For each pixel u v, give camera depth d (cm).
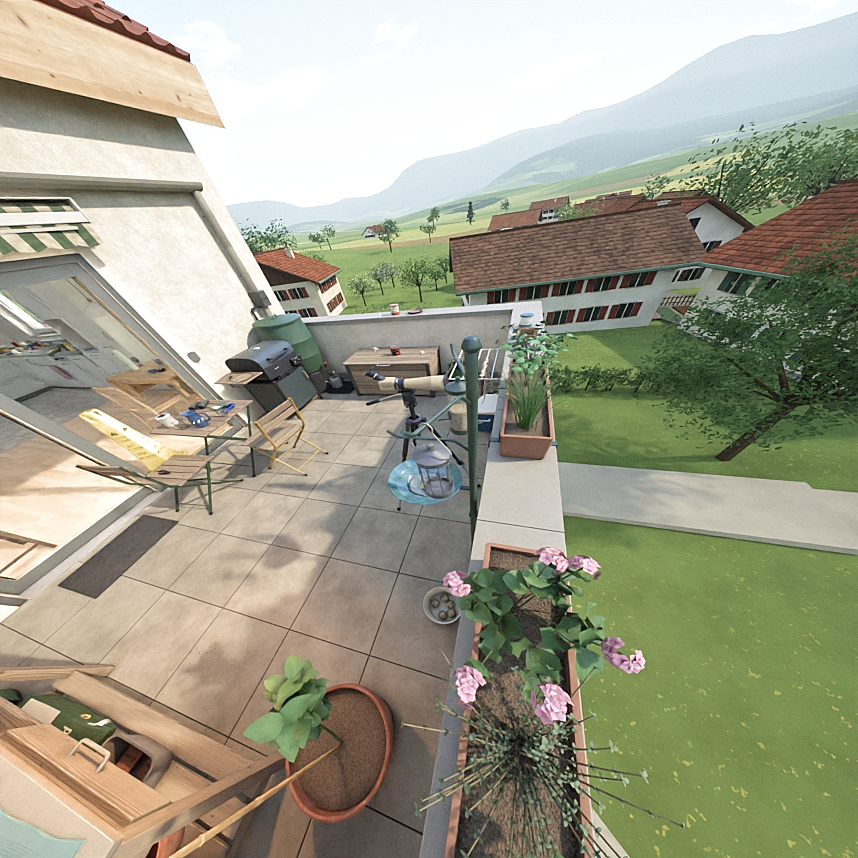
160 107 216.3
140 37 203.6
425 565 175.9
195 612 171.9
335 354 383.5
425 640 144.6
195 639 159.8
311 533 206.4
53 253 187.0
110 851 58.3
